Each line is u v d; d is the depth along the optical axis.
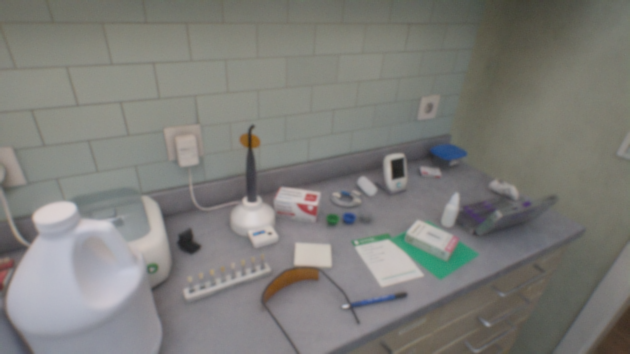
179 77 0.734
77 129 0.690
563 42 1.020
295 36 0.812
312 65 0.869
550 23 1.041
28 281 0.394
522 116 1.170
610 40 0.923
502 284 0.846
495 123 1.262
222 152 0.865
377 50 0.941
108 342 0.439
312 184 1.032
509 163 1.244
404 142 1.173
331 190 1.009
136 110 0.725
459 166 1.193
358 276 0.719
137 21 0.652
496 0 1.064
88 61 0.645
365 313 0.639
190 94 0.761
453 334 0.849
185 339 0.574
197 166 0.851
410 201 0.981
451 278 0.729
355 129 1.038
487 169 1.329
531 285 0.962
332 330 0.604
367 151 1.093
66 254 0.401
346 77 0.935
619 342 1.651
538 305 1.251
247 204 0.803
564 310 1.171
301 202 0.848
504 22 1.127
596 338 1.096
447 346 0.872
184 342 0.569
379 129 1.086
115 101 0.698
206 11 0.699
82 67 0.645
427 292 0.692
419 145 1.190
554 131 1.090
